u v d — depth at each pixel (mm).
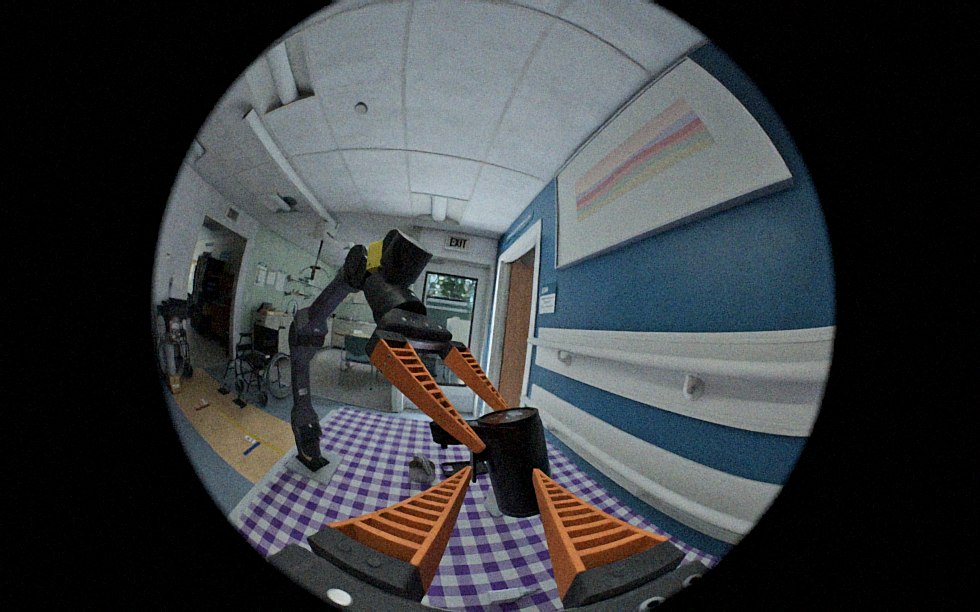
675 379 456
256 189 1088
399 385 148
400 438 666
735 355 272
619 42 235
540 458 142
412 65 508
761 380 153
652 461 424
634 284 709
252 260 1904
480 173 1515
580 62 445
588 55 386
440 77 622
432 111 875
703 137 275
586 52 371
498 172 1491
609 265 859
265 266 2321
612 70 426
